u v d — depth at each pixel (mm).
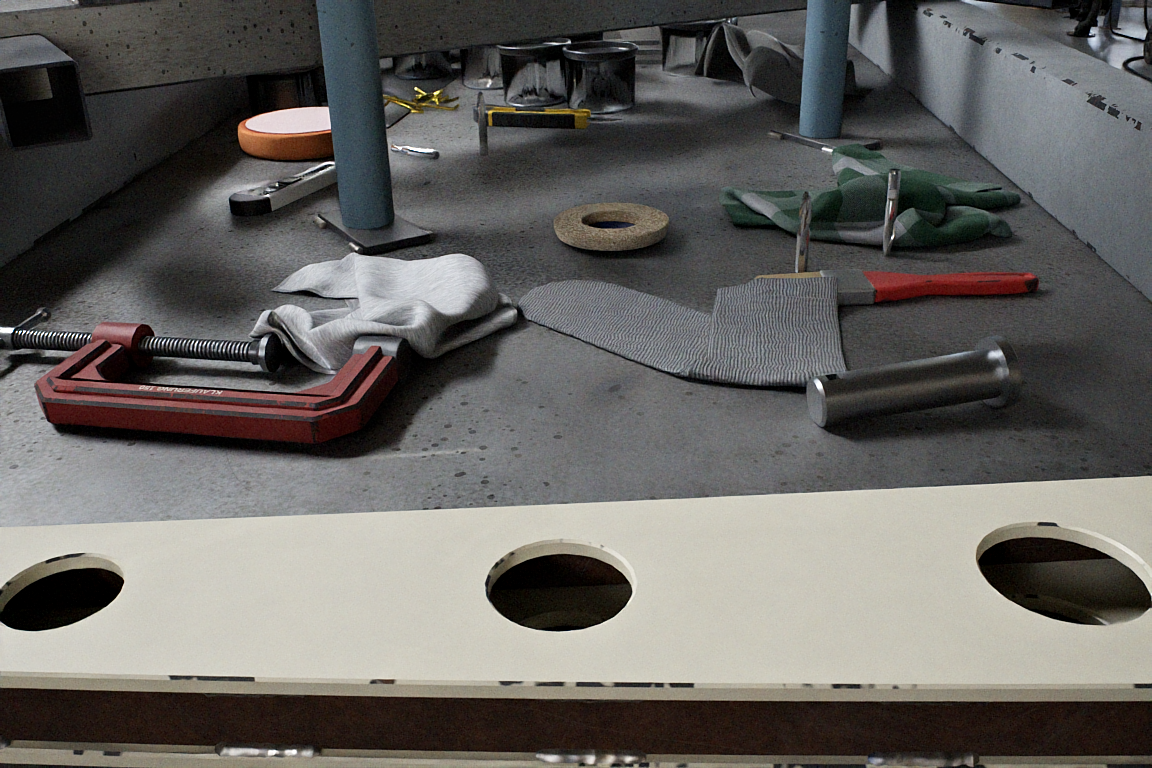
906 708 370
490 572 425
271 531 453
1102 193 850
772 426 621
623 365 700
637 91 1515
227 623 398
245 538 449
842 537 440
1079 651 373
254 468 591
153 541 448
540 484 569
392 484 573
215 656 381
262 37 1023
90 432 633
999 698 361
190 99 1284
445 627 394
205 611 405
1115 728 370
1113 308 768
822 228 908
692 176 1107
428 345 693
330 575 424
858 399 604
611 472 579
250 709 382
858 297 778
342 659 379
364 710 380
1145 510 451
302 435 601
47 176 966
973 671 365
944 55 1285
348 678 370
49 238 973
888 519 451
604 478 573
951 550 429
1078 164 897
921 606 398
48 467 596
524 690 367
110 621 400
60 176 989
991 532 440
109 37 951
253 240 951
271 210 1027
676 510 461
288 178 1065
